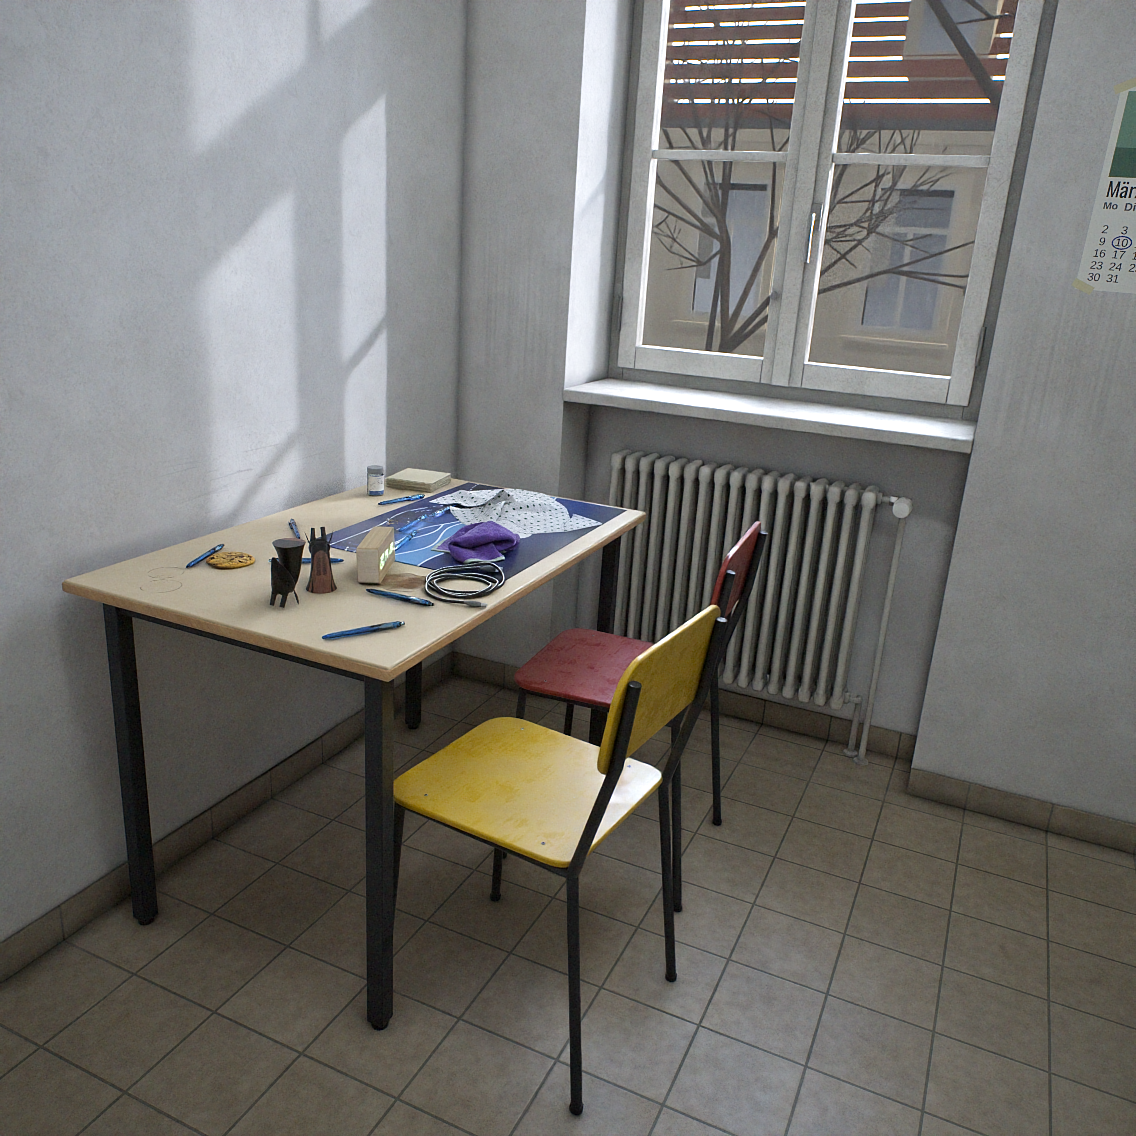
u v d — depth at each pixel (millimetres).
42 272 1631
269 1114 1576
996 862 2365
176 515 1999
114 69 1684
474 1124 1581
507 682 3116
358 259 2380
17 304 1601
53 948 1903
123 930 1963
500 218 2719
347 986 1853
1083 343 2196
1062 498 2297
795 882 2243
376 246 2435
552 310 2724
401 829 1700
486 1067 1691
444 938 1995
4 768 1740
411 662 1514
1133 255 2112
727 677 2851
